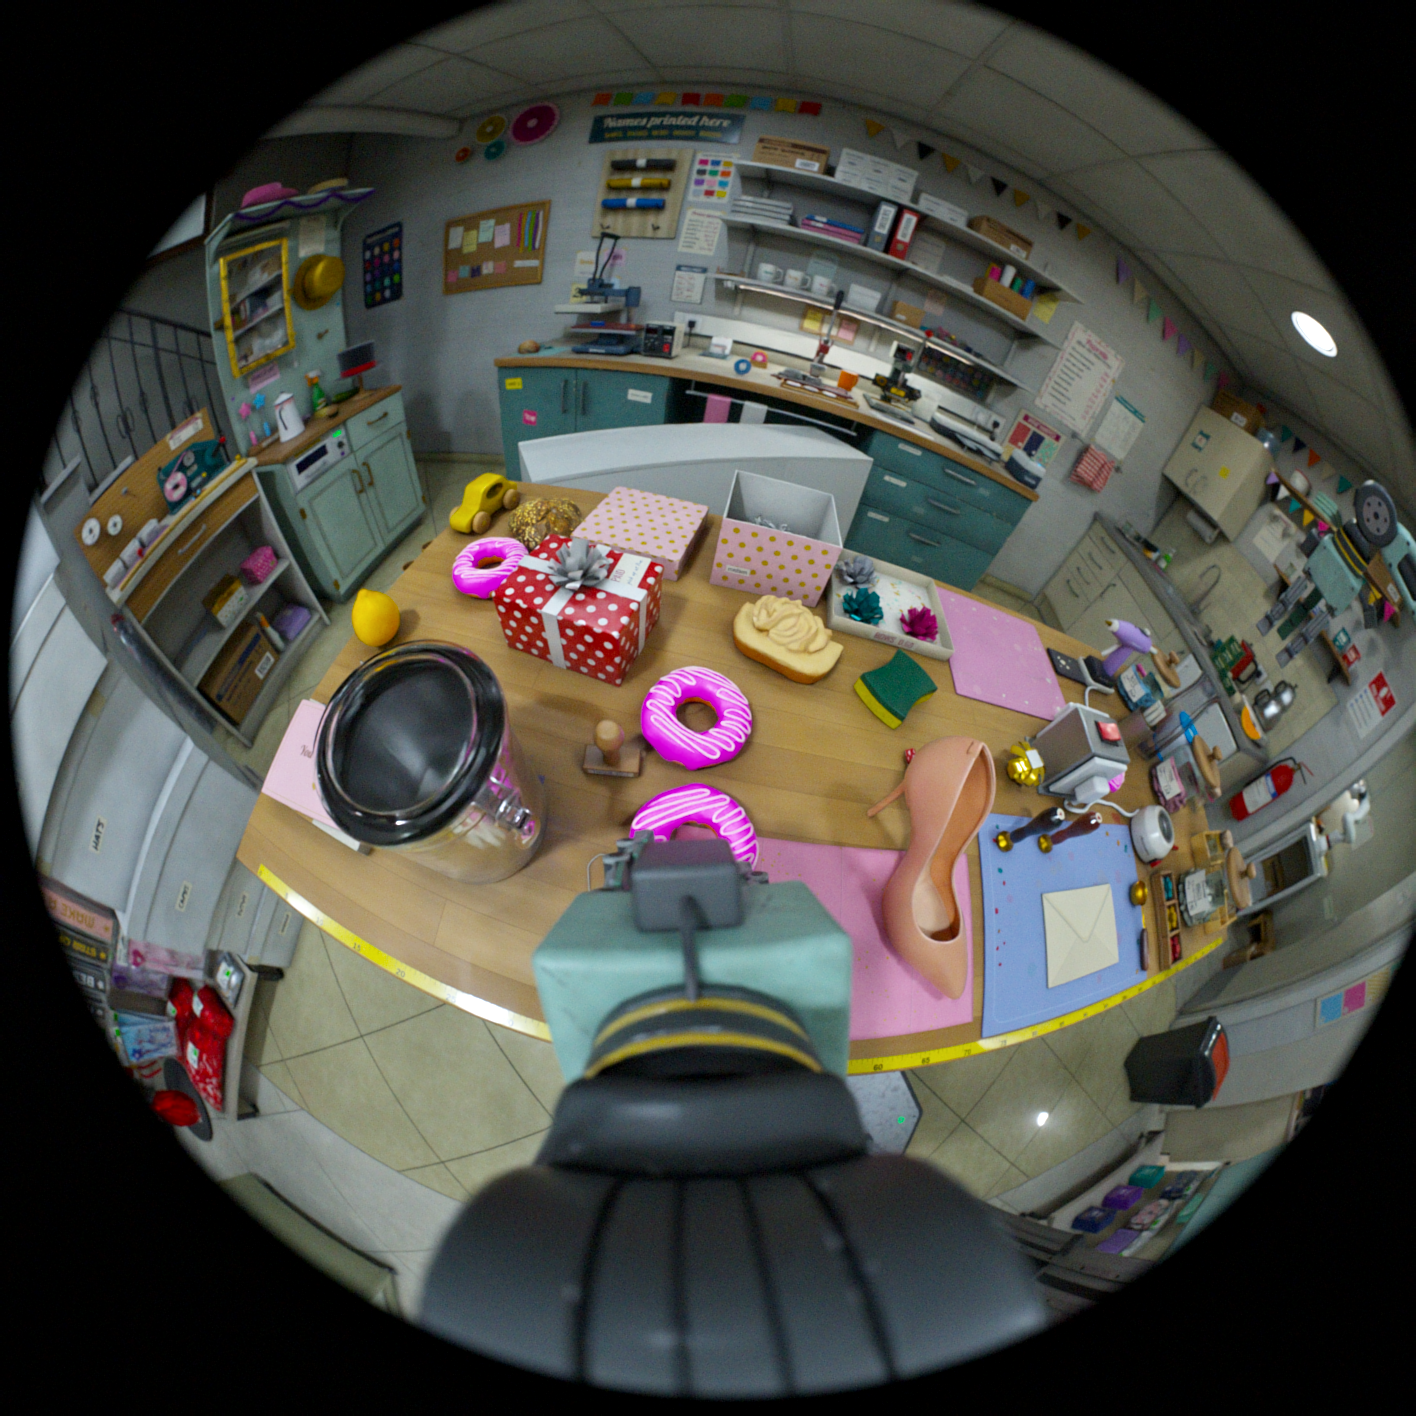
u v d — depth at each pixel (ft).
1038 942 1.006
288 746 0.817
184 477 1.232
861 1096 1.964
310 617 3.913
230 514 1.953
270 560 2.924
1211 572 4.263
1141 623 5.035
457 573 1.353
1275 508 2.381
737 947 0.309
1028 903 1.096
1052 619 7.837
